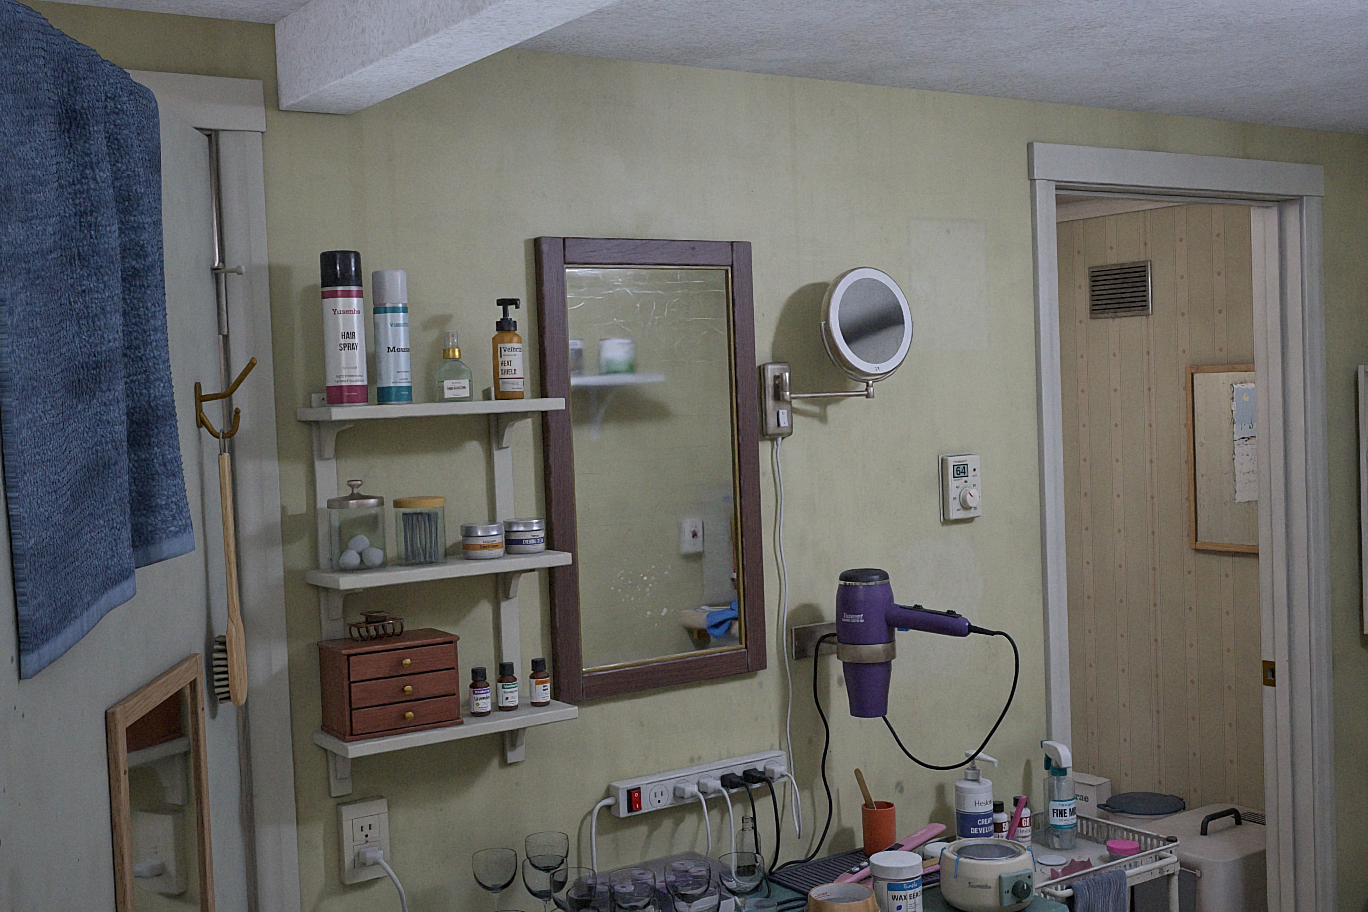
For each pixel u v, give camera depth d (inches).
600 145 98.40
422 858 92.08
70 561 57.34
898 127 112.56
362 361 85.28
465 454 93.34
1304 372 140.45
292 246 87.14
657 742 101.40
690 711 102.85
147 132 71.22
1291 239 140.55
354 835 88.70
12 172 53.57
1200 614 183.09
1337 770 144.11
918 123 113.66
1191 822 168.57
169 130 76.34
